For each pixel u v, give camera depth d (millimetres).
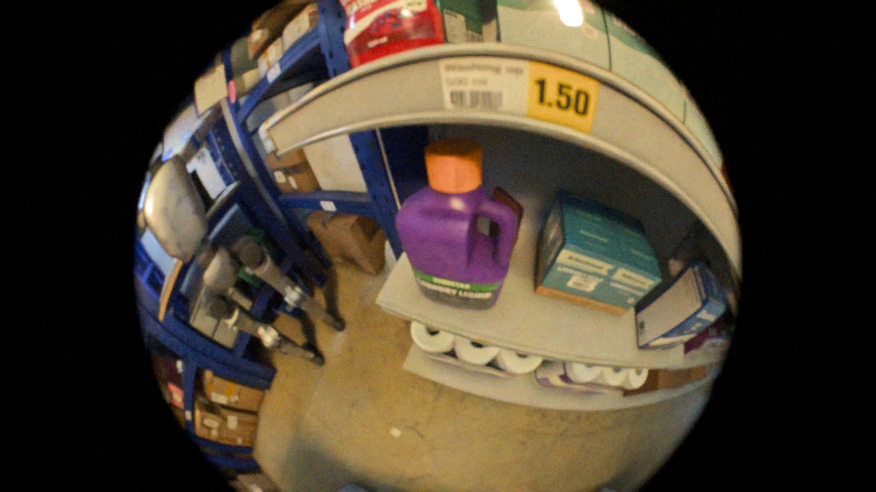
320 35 110
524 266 405
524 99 55
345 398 698
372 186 450
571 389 428
